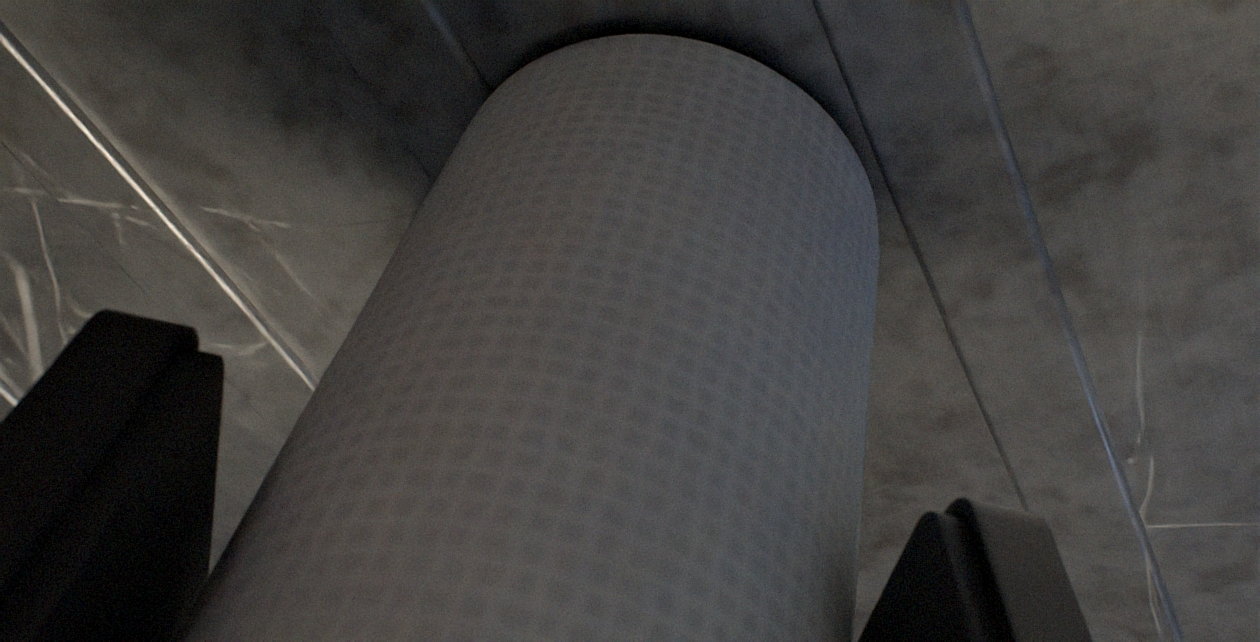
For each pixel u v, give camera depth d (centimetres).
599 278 8.0
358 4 11.2
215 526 17.9
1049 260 11.7
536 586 6.2
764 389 7.9
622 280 8.0
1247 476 13.2
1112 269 11.7
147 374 6.8
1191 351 12.2
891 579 8.3
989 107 10.6
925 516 7.9
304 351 14.8
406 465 6.8
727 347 7.9
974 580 7.3
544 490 6.6
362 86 11.9
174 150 13.0
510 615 6.0
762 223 9.0
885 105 10.8
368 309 8.9
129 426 6.6
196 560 8.1
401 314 8.2
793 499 7.6
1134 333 12.2
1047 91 10.5
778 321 8.5
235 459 16.7
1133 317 12.0
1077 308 12.1
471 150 10.1
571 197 8.7
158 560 7.2
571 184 8.8
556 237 8.3
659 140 9.3
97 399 6.6
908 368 13.1
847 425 8.8
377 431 7.2
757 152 9.6
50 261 14.6
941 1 10.1
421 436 7.0
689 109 9.7
